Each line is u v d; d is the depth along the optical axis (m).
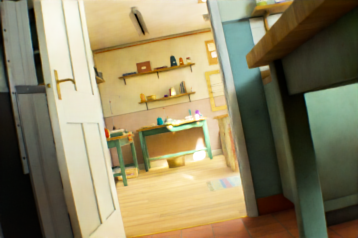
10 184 0.685
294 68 0.812
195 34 8.150
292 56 0.809
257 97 2.777
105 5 5.534
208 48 8.127
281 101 0.905
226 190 4.001
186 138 8.089
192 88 8.117
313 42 0.667
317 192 0.894
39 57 2.648
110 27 6.726
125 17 6.321
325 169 2.106
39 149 0.765
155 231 2.876
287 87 0.896
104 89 8.155
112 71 8.163
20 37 0.775
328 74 0.628
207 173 5.618
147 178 6.394
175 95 7.890
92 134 2.511
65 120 1.994
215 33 2.797
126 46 8.143
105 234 2.281
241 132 2.758
